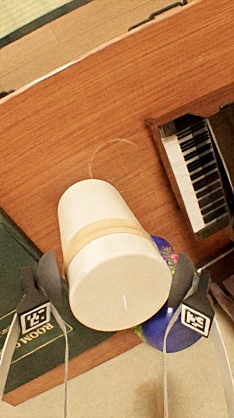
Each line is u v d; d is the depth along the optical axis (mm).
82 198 250
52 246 316
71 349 384
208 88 281
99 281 173
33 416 431
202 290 158
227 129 198
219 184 234
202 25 249
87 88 249
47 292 167
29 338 351
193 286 173
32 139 256
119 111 268
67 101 250
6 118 241
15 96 235
